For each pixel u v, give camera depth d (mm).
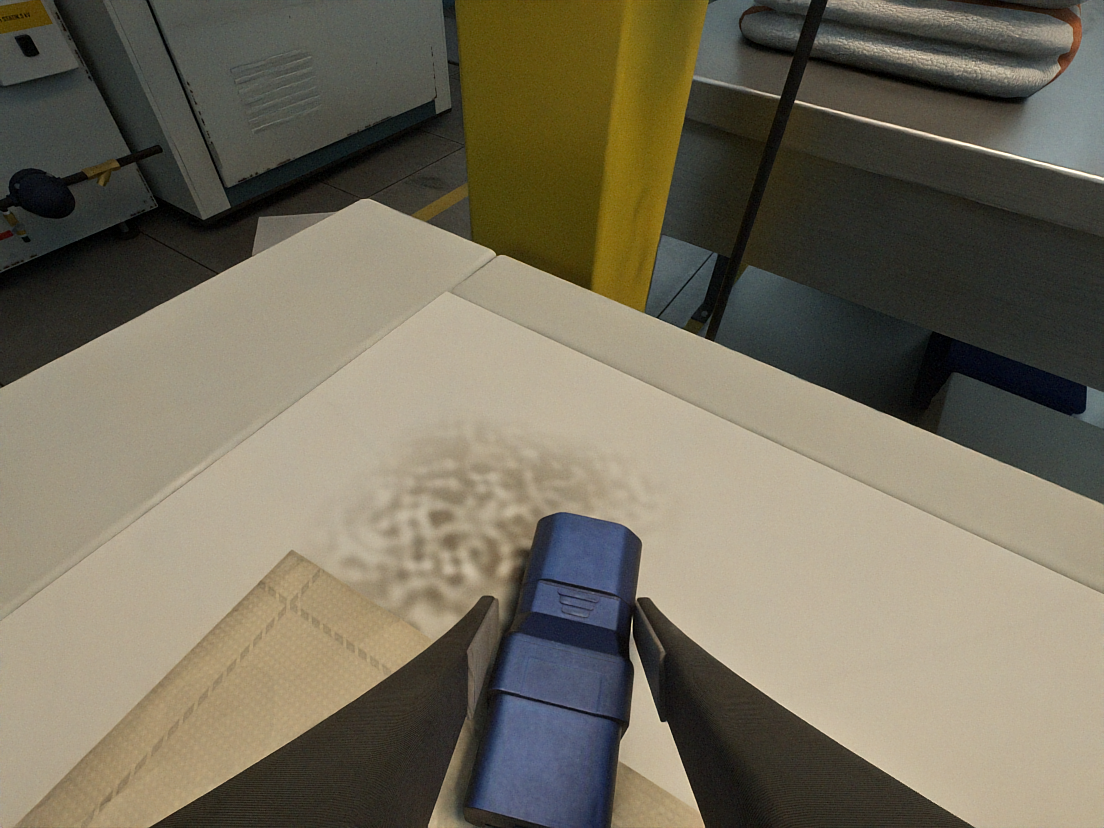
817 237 517
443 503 175
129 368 207
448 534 167
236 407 197
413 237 274
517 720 113
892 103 431
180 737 128
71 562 157
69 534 162
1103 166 371
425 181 2185
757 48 509
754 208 310
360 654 142
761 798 57
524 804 103
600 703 115
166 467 179
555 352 225
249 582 156
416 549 163
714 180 536
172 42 1463
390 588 156
